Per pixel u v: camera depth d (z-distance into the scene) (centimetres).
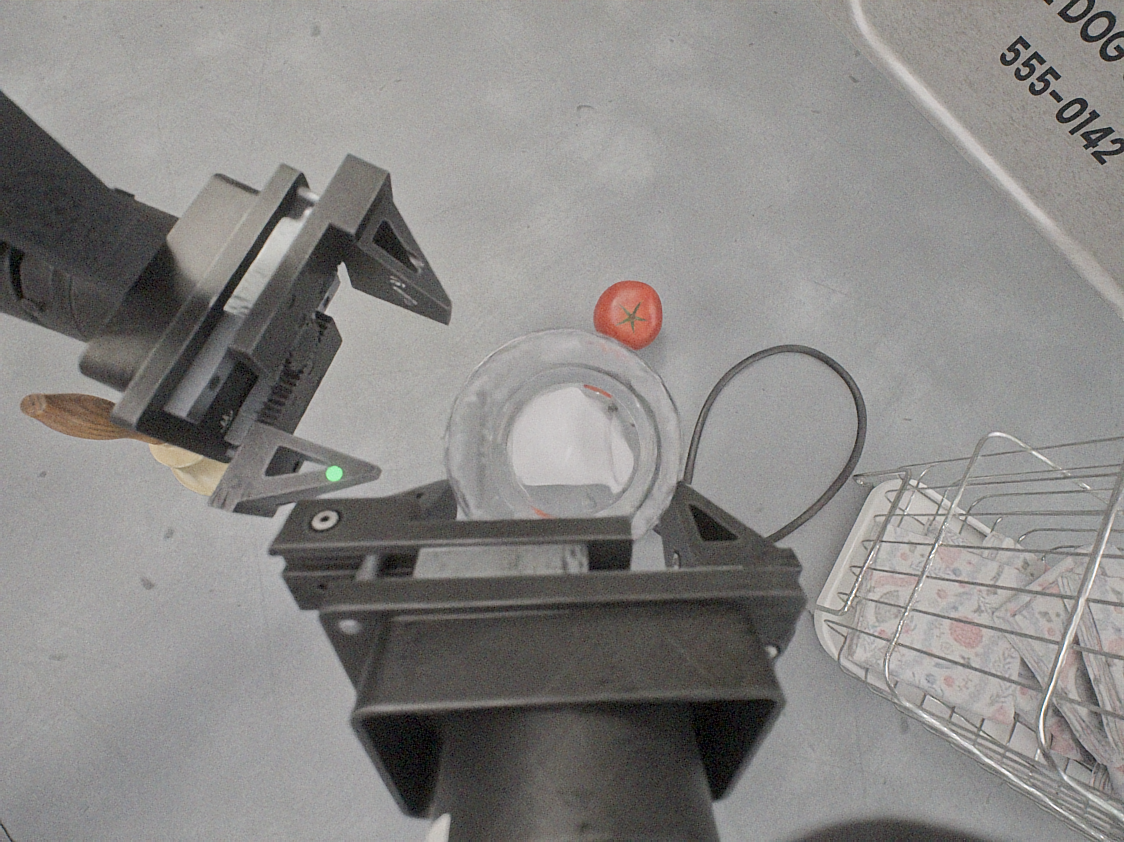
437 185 46.9
